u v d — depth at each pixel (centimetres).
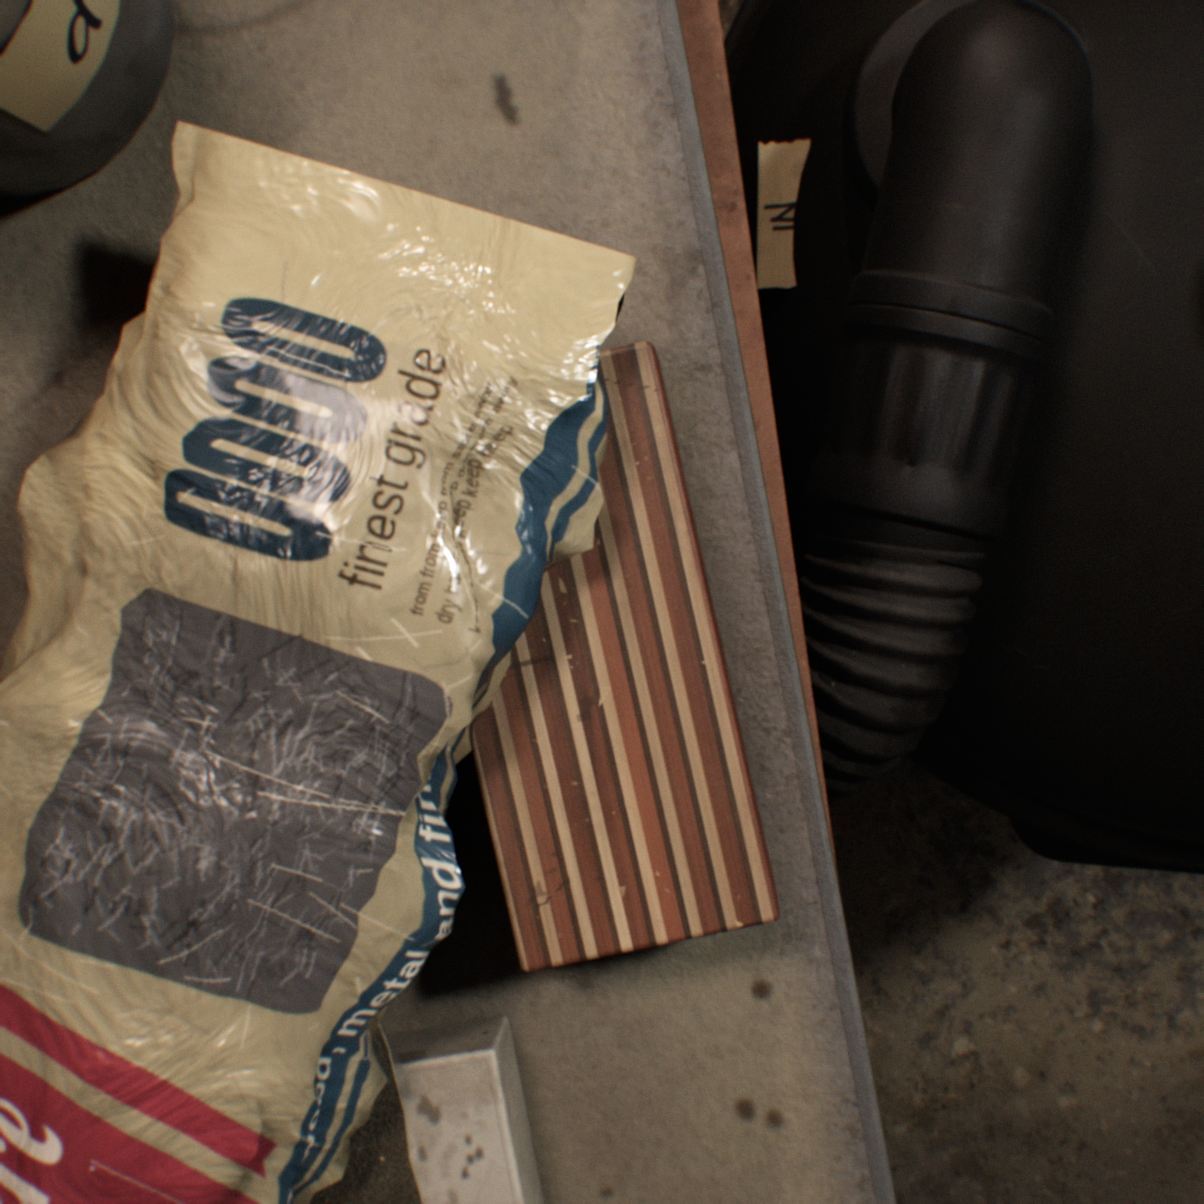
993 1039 127.7
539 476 30.9
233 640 30.8
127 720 31.3
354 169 36.0
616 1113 36.8
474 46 35.6
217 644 30.8
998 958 127.4
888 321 57.0
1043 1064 127.6
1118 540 65.0
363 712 30.5
